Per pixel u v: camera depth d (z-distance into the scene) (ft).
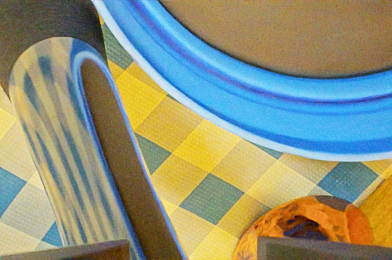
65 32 0.795
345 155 0.935
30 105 0.711
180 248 0.532
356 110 1.002
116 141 0.632
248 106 0.950
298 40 0.989
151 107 0.989
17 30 0.816
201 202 1.047
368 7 0.991
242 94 0.963
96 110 0.668
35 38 0.791
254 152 1.039
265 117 0.953
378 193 1.111
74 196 0.582
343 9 0.985
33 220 1.005
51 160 0.637
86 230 0.546
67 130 0.648
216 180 1.041
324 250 0.323
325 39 0.996
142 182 0.590
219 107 0.928
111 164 0.599
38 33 0.796
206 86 0.931
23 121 0.717
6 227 1.001
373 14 0.997
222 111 0.927
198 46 0.937
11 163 0.975
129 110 0.984
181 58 0.936
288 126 0.959
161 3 0.934
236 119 0.932
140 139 1.000
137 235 0.524
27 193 0.992
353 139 0.974
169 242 0.527
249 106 0.950
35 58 0.758
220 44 0.971
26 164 0.979
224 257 1.082
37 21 0.814
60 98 0.688
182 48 0.932
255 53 0.985
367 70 1.022
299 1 0.970
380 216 1.124
